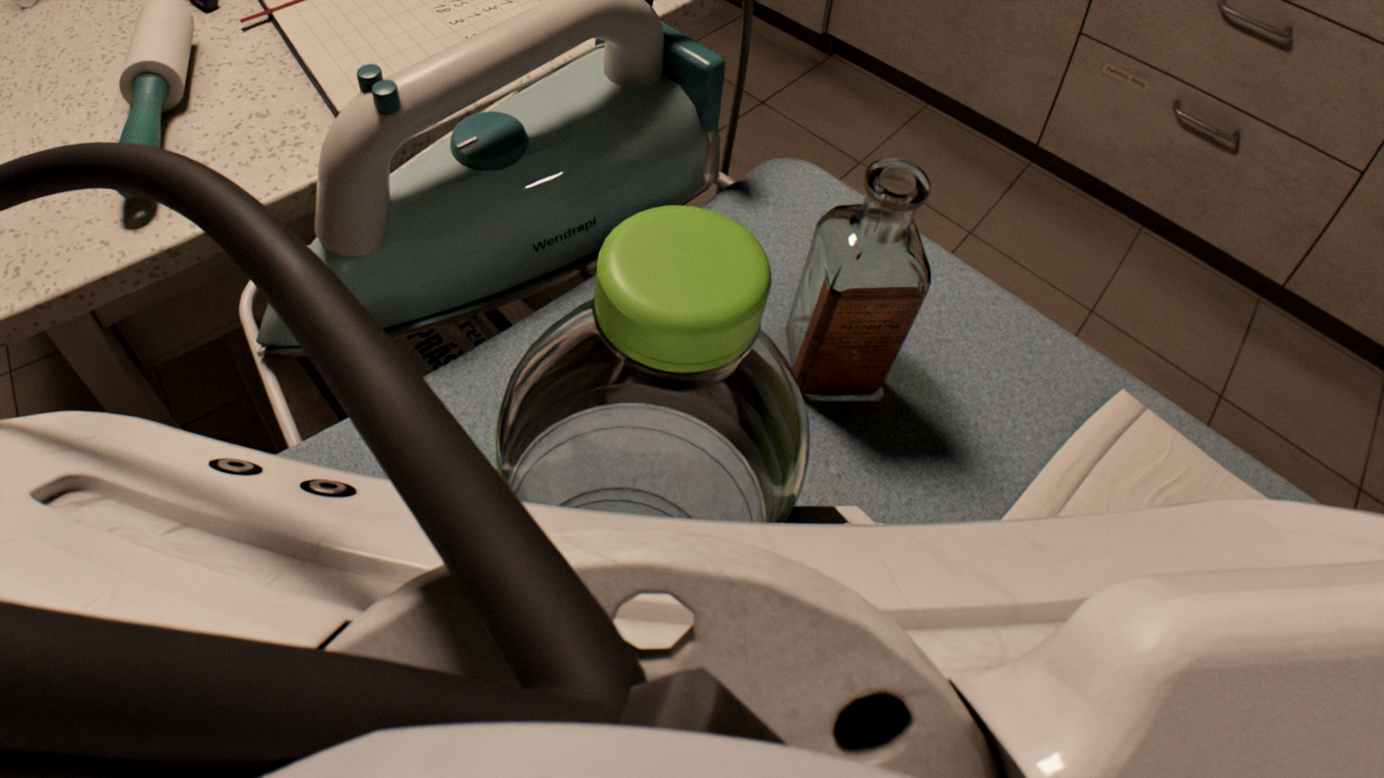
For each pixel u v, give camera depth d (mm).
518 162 391
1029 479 245
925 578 66
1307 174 883
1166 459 227
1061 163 1414
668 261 116
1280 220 938
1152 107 1141
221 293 578
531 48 374
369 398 51
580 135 403
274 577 69
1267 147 945
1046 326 306
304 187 502
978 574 64
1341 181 828
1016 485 245
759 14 2123
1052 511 229
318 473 105
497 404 329
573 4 388
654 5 643
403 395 50
